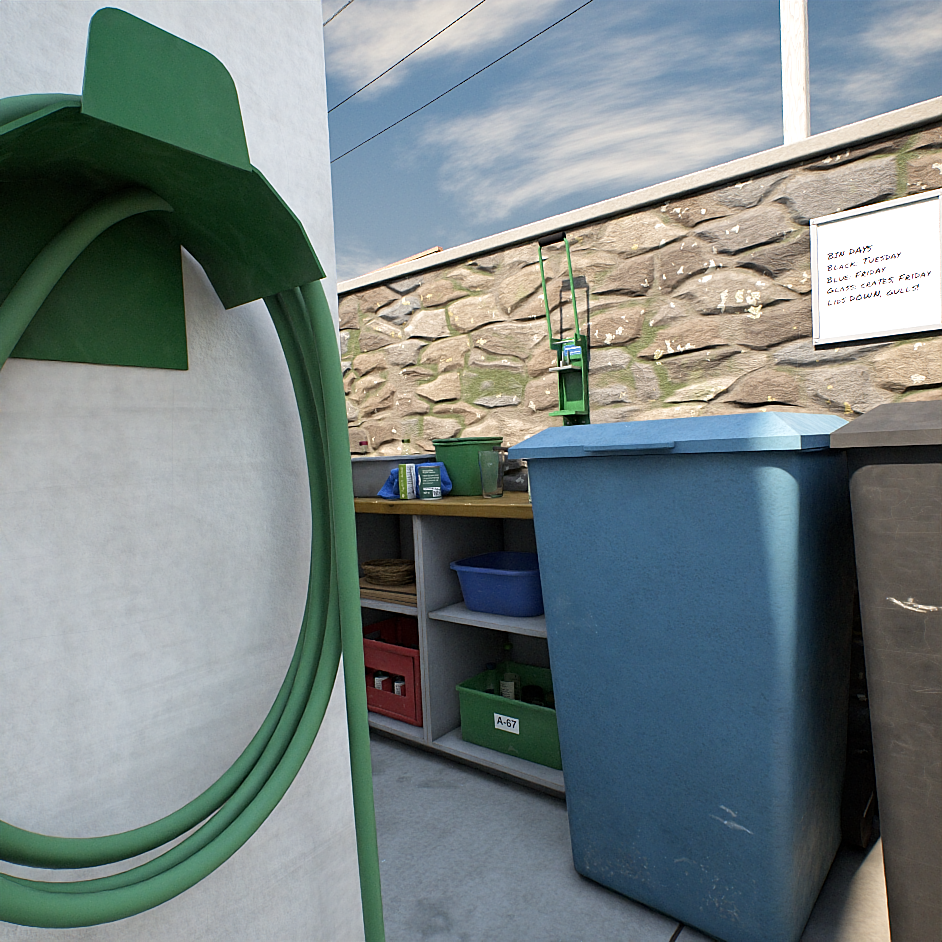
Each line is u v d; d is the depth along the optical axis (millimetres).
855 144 1622
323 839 617
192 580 518
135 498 484
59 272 411
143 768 486
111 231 470
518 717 1914
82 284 454
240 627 551
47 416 439
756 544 1133
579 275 2133
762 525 1122
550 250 2197
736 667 1181
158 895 403
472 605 2036
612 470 1301
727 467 1150
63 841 394
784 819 1167
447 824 1733
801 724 1186
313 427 539
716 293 1860
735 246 1819
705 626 1211
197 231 489
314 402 539
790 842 1176
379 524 2633
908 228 1560
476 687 2131
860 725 1695
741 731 1188
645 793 1336
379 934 539
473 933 1337
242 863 549
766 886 1191
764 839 1183
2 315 386
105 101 342
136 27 355
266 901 567
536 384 2265
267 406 574
